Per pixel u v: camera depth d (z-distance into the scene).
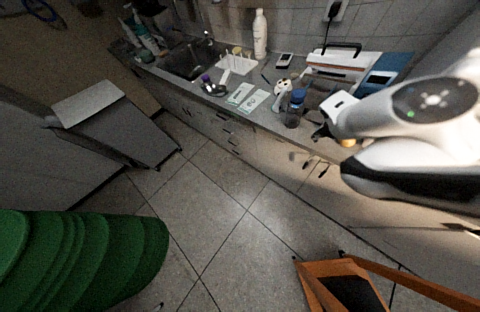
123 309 1.212
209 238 1.313
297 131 0.644
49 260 0.697
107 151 1.441
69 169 1.503
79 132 1.111
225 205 1.431
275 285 1.079
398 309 0.958
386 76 0.556
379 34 0.681
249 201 1.403
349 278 0.835
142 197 1.670
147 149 1.552
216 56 1.240
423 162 0.244
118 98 1.151
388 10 0.632
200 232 1.354
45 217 0.773
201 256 1.258
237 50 1.089
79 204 1.795
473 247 0.537
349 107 0.330
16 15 1.326
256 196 1.414
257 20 0.837
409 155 0.249
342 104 0.357
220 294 1.117
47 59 1.469
